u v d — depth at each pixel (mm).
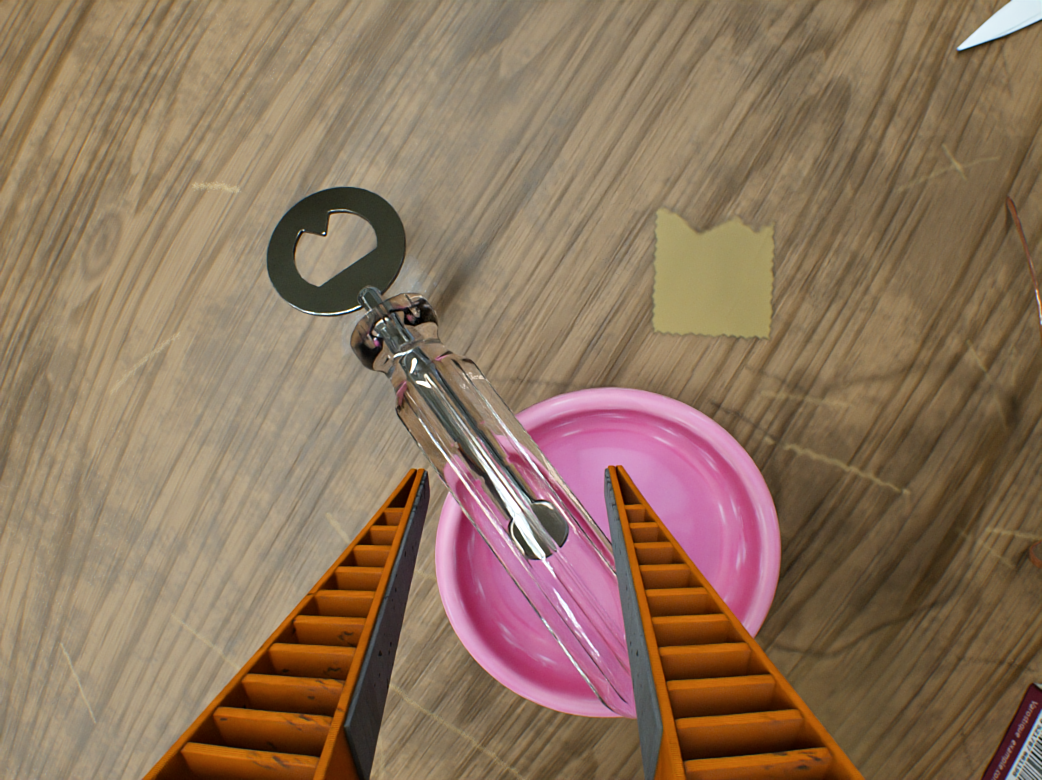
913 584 237
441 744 266
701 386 242
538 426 222
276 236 202
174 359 267
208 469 268
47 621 287
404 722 267
